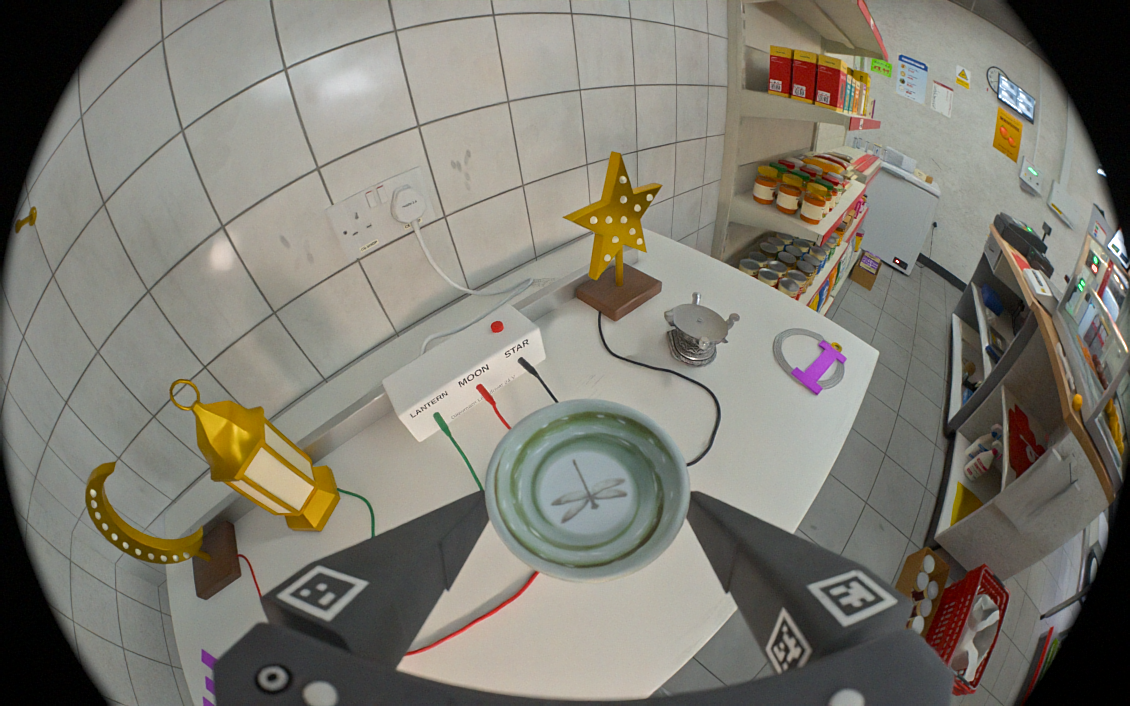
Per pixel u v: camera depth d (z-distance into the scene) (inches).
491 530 12.33
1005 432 20.71
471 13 12.04
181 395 11.88
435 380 14.95
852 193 39.78
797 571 2.64
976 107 29.07
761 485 12.17
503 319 17.33
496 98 16.51
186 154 7.08
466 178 18.63
